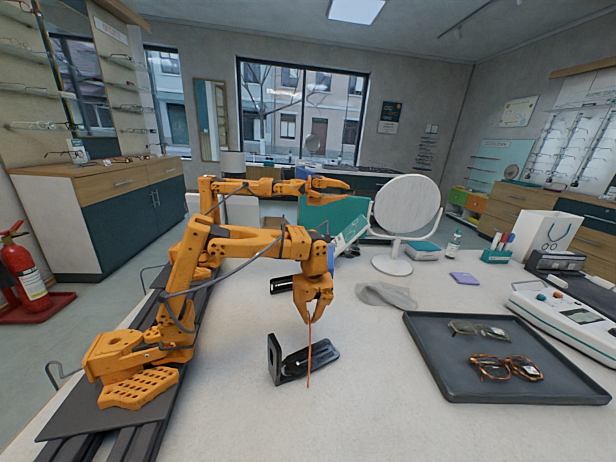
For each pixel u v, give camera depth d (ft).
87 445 0.886
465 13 8.461
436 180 15.533
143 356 1.007
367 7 8.423
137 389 0.988
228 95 12.380
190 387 1.201
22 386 3.296
